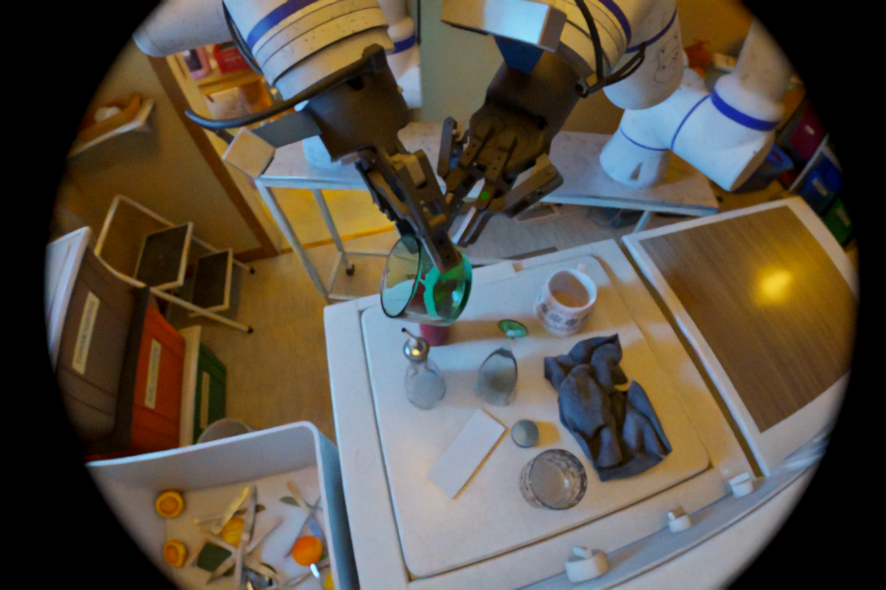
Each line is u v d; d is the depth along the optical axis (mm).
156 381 1088
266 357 1641
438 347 669
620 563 407
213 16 285
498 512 519
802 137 2118
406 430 588
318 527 803
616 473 520
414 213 262
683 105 742
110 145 1196
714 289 745
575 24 246
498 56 1407
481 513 518
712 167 737
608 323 692
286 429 654
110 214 1208
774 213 878
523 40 210
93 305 871
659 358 662
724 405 624
